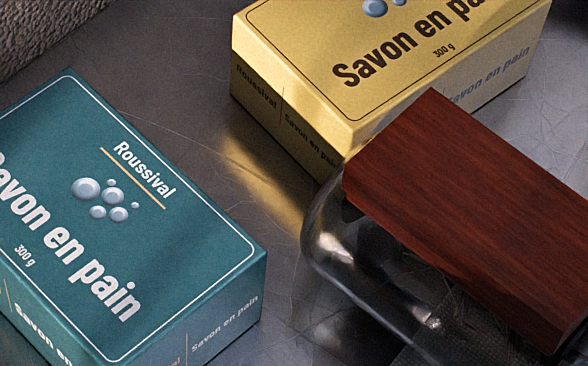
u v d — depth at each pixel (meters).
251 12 0.460
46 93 0.436
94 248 0.406
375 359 0.443
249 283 0.417
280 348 0.443
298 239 0.465
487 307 0.392
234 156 0.482
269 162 0.482
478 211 0.388
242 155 0.483
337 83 0.446
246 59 0.469
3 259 0.402
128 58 0.502
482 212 0.387
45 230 0.409
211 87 0.498
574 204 0.391
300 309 0.451
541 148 0.494
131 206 0.415
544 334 0.376
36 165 0.421
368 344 0.446
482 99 0.497
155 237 0.410
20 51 0.491
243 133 0.488
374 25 0.461
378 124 0.446
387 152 0.396
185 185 0.421
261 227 0.467
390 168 0.393
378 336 0.448
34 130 0.428
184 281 0.403
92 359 0.389
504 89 0.505
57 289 0.398
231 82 0.490
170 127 0.487
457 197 0.390
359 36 0.458
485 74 0.481
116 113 0.434
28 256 0.403
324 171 0.468
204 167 0.479
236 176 0.478
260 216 0.469
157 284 0.401
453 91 0.471
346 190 0.402
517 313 0.379
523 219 0.387
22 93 0.490
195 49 0.507
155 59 0.503
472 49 0.459
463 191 0.391
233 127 0.489
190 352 0.419
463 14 0.467
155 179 0.421
